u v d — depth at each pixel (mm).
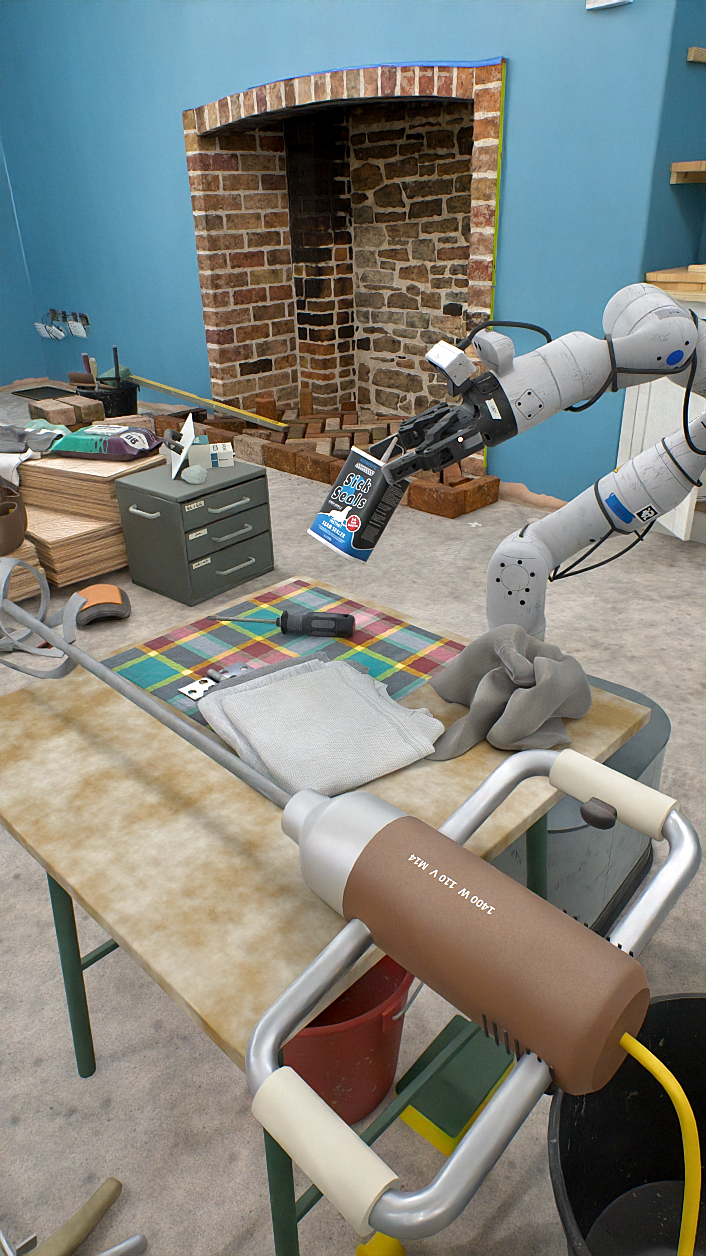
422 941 557
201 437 2700
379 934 585
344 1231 1000
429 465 839
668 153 2582
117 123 4371
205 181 4034
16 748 881
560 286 2898
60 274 5329
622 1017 496
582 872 1240
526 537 1274
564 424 3072
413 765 833
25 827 767
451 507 3186
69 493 2733
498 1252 976
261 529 2705
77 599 994
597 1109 943
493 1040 1157
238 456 4068
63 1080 1183
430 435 856
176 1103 1147
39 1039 1242
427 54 2963
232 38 3596
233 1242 993
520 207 2905
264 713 863
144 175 4359
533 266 2946
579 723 892
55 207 5094
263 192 4282
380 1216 456
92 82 4404
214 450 2665
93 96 4440
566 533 1260
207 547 2547
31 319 5744
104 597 2487
